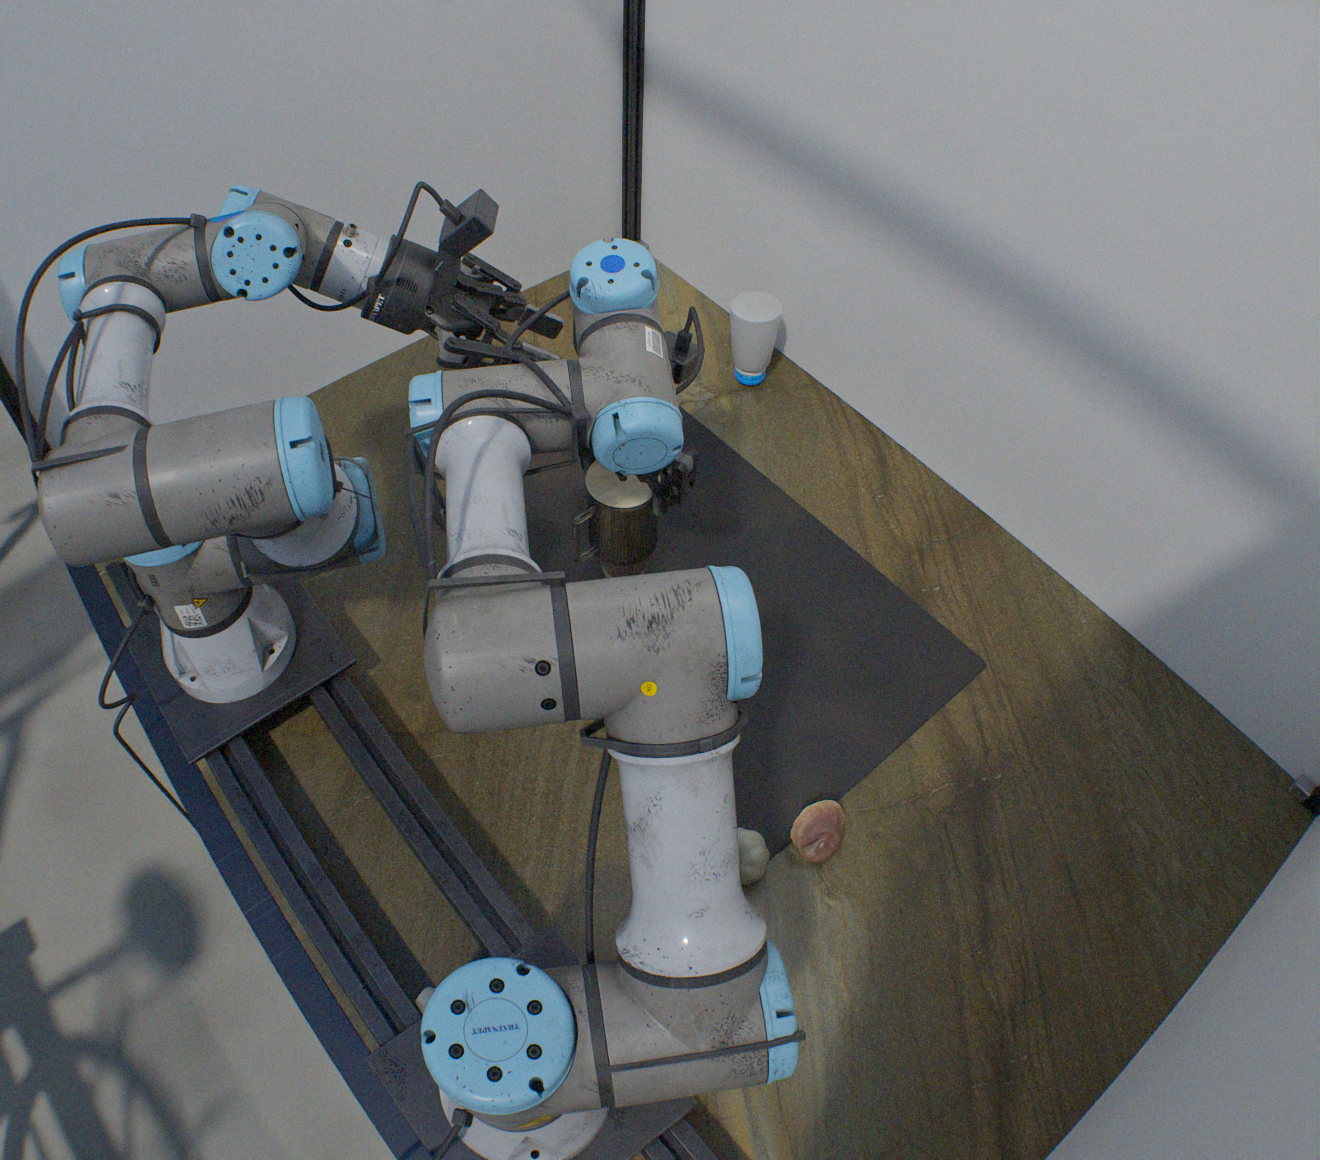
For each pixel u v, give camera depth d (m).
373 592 1.018
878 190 0.981
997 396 1.002
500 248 1.243
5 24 0.683
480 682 0.500
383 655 0.973
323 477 0.575
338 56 0.917
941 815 0.889
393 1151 0.705
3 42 0.691
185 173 0.893
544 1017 0.539
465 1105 0.522
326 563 0.777
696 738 0.522
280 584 0.963
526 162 1.174
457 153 1.099
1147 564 0.949
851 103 0.944
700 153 1.172
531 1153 0.655
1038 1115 0.729
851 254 1.064
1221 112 0.653
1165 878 0.852
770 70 1.004
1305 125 0.607
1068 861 0.863
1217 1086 0.517
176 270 0.652
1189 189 0.710
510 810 0.881
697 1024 0.542
